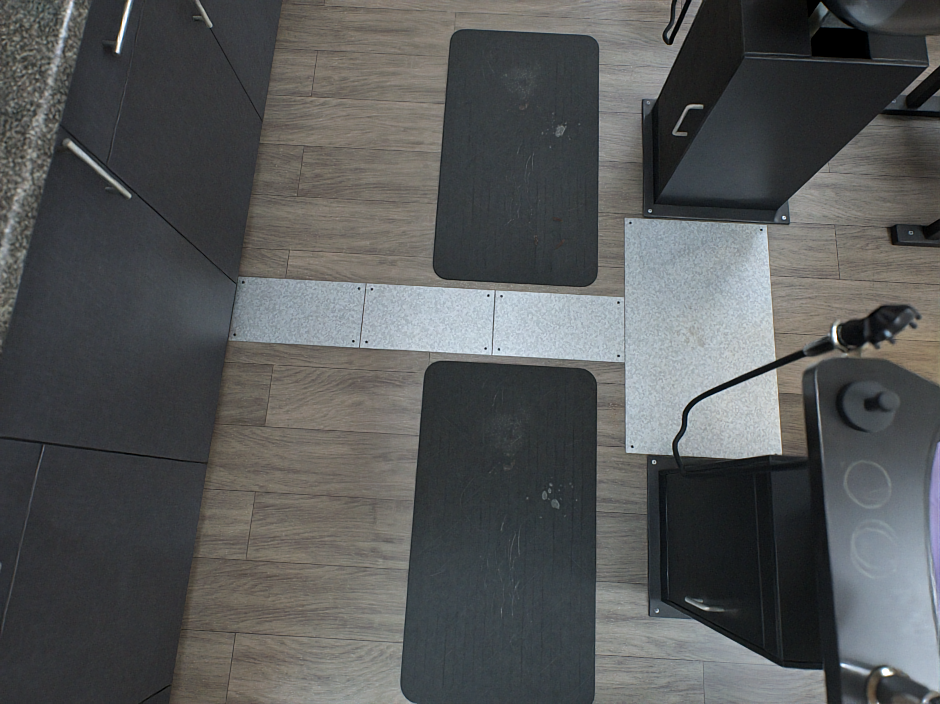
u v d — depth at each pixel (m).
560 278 1.760
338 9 1.995
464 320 1.731
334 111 1.901
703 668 1.513
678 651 1.523
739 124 1.416
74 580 1.039
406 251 1.786
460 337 1.719
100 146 1.044
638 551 1.581
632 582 1.563
